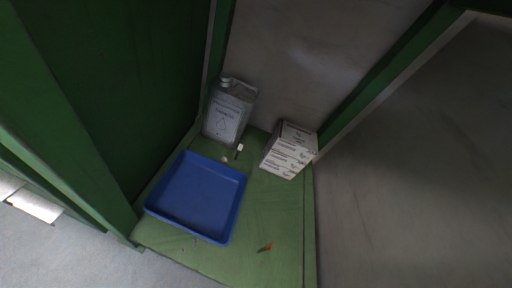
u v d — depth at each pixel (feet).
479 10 1.047
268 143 2.235
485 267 0.867
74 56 0.817
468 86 1.247
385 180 1.586
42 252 1.687
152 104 1.612
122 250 1.829
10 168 0.818
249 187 2.056
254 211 1.872
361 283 1.427
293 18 1.782
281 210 1.948
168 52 1.531
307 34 1.833
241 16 1.925
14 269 1.573
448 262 0.997
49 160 0.584
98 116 1.083
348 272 1.579
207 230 1.639
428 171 1.278
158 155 2.201
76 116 0.615
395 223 1.357
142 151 1.775
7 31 0.383
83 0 0.763
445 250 1.028
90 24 0.829
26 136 0.494
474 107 1.165
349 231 1.747
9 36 0.389
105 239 1.860
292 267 1.593
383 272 1.302
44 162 0.572
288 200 2.052
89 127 1.051
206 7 1.879
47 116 0.526
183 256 1.472
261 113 2.704
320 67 2.000
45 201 1.282
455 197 1.078
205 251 1.530
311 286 1.534
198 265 1.453
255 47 2.091
